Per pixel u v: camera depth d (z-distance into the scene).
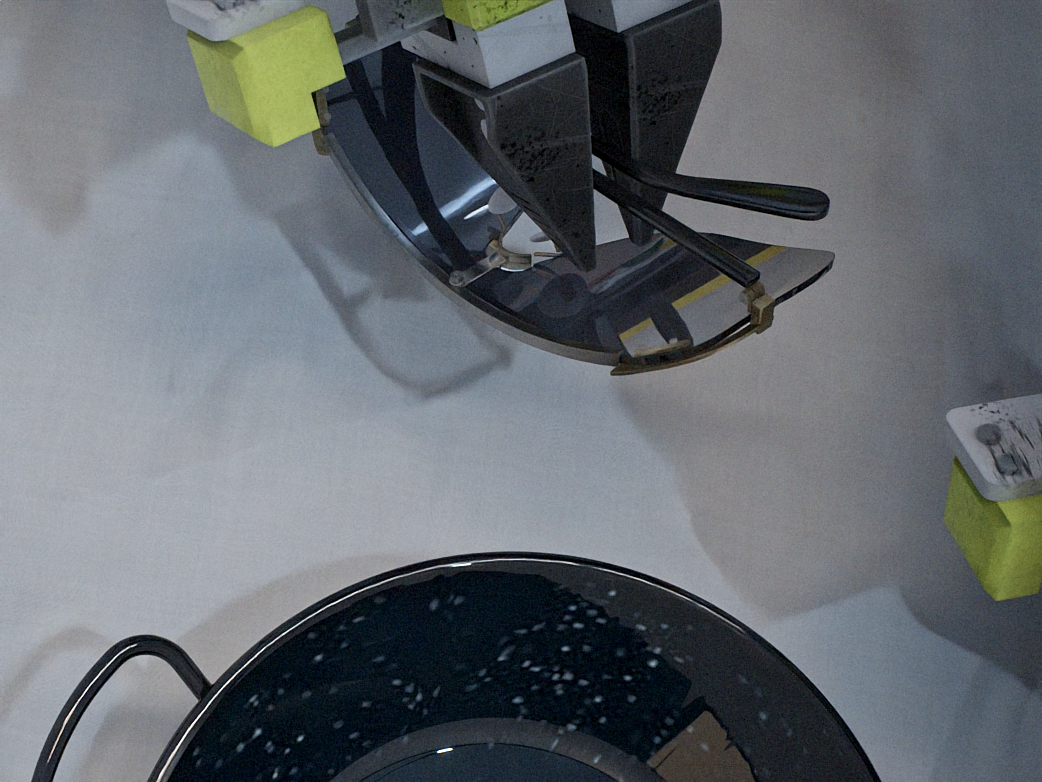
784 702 0.473
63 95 0.547
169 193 0.541
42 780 0.440
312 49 0.391
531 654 0.487
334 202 0.540
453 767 0.498
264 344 0.527
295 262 0.533
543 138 0.423
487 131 0.417
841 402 0.545
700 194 0.431
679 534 0.527
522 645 0.485
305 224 0.537
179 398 0.524
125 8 0.557
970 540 0.425
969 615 0.527
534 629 0.482
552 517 0.526
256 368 0.525
